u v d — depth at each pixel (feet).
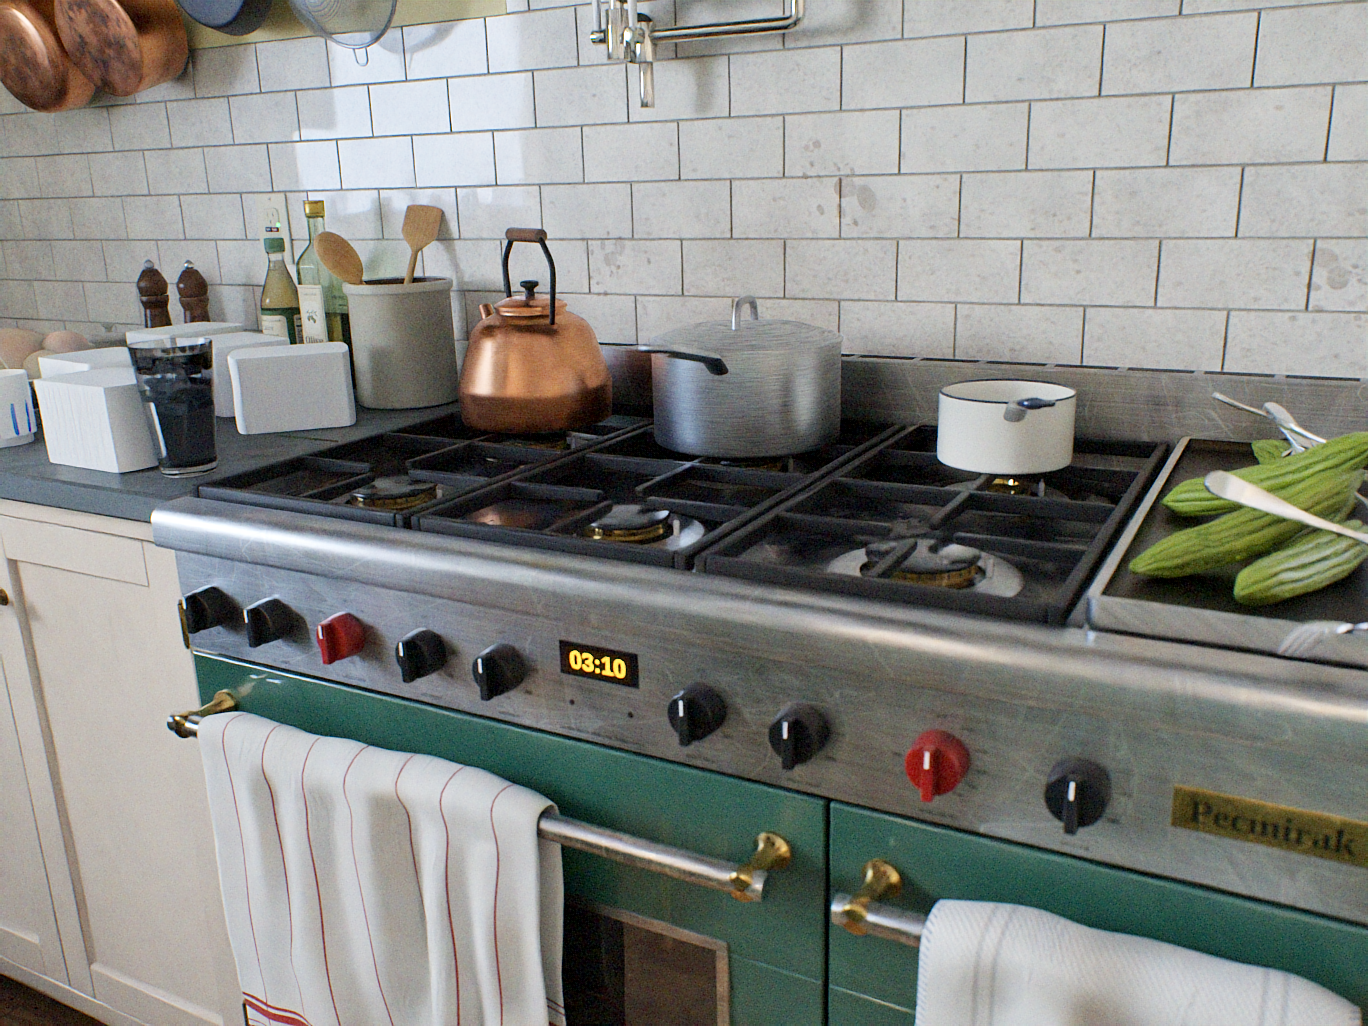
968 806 2.844
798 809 3.087
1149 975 2.494
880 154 4.677
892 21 4.520
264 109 6.163
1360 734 2.306
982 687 2.665
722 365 4.073
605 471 4.678
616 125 5.204
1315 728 2.343
